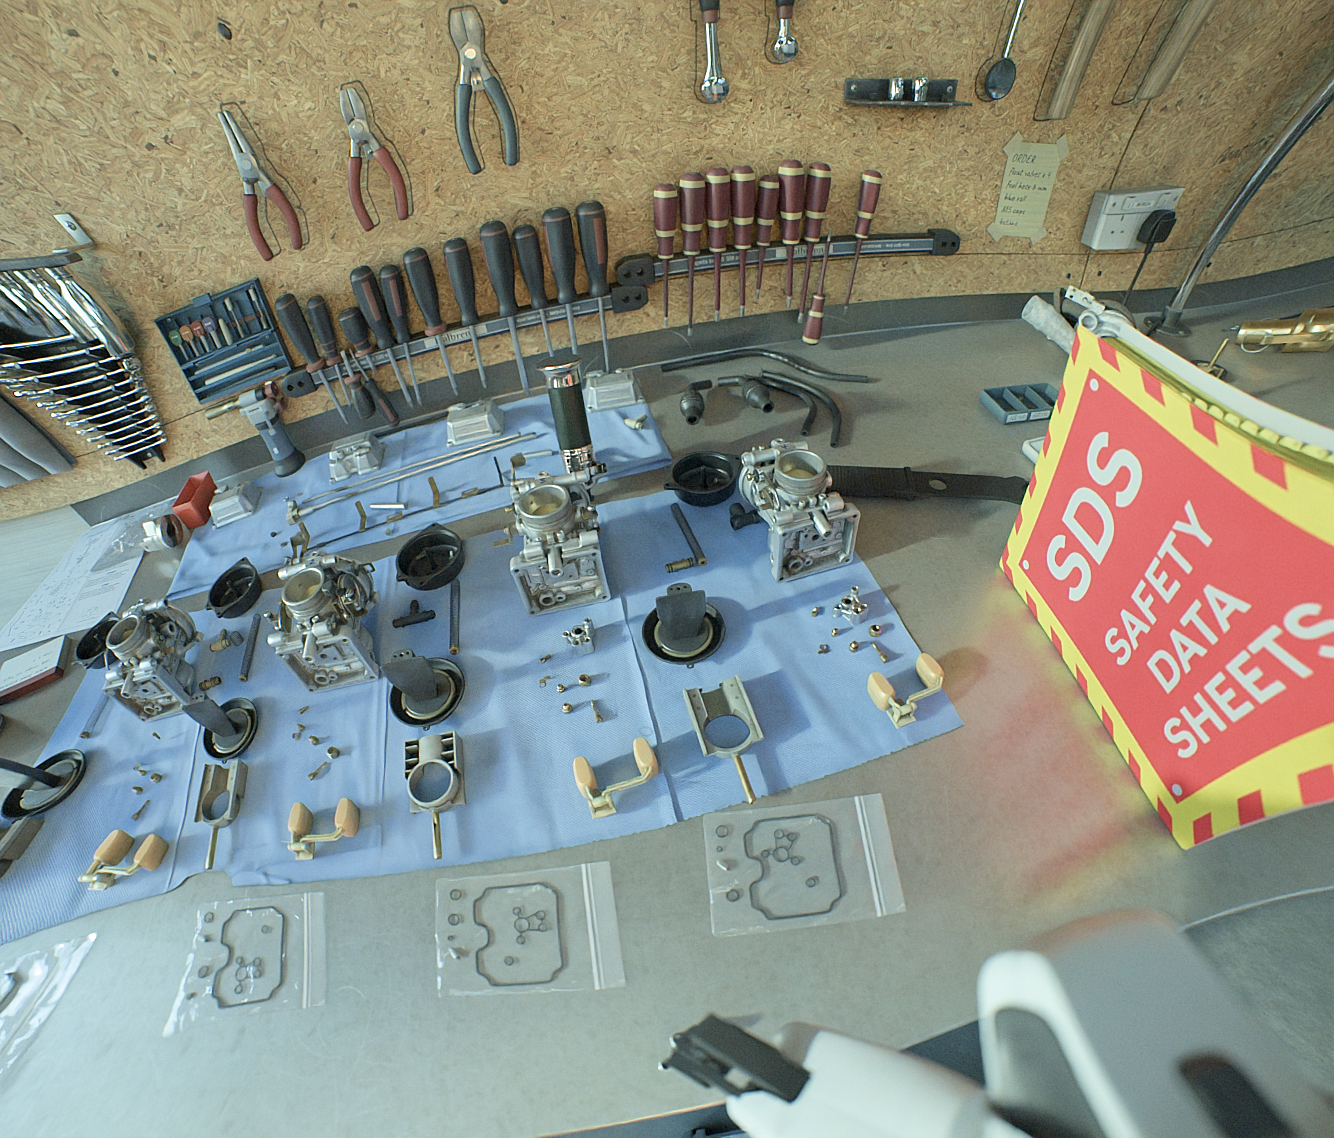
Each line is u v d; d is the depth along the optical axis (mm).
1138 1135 85
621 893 390
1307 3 644
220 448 777
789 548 550
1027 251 813
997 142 677
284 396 755
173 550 721
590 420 788
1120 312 747
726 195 667
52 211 520
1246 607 276
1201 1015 105
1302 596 247
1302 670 253
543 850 415
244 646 579
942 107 636
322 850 419
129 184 516
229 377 692
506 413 826
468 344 779
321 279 657
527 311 744
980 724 444
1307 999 886
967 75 609
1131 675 382
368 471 765
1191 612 316
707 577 581
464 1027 327
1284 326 789
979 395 760
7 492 717
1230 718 295
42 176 502
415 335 738
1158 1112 88
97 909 383
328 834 408
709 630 529
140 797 454
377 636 571
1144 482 339
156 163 509
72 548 768
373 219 623
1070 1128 92
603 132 614
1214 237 780
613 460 721
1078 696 445
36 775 447
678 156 652
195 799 453
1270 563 259
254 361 701
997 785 407
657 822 424
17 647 620
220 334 658
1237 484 268
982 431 703
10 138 485
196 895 390
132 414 667
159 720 517
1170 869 335
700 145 646
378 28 478
